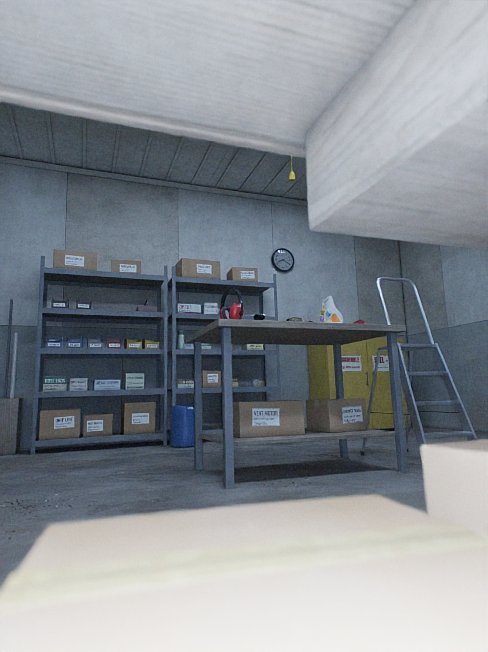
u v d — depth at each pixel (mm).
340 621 198
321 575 247
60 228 4787
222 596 225
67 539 325
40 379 4476
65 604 223
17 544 1485
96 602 223
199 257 5280
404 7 456
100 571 261
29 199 4729
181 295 5127
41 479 2693
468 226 642
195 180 5305
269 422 2573
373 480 2354
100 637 191
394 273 6247
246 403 2554
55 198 4821
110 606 219
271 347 5412
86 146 4557
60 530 348
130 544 308
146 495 2139
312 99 587
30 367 4469
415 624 195
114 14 454
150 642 186
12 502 2107
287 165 4997
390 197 538
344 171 556
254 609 210
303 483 2314
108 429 4258
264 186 5503
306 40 492
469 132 410
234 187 5507
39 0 438
